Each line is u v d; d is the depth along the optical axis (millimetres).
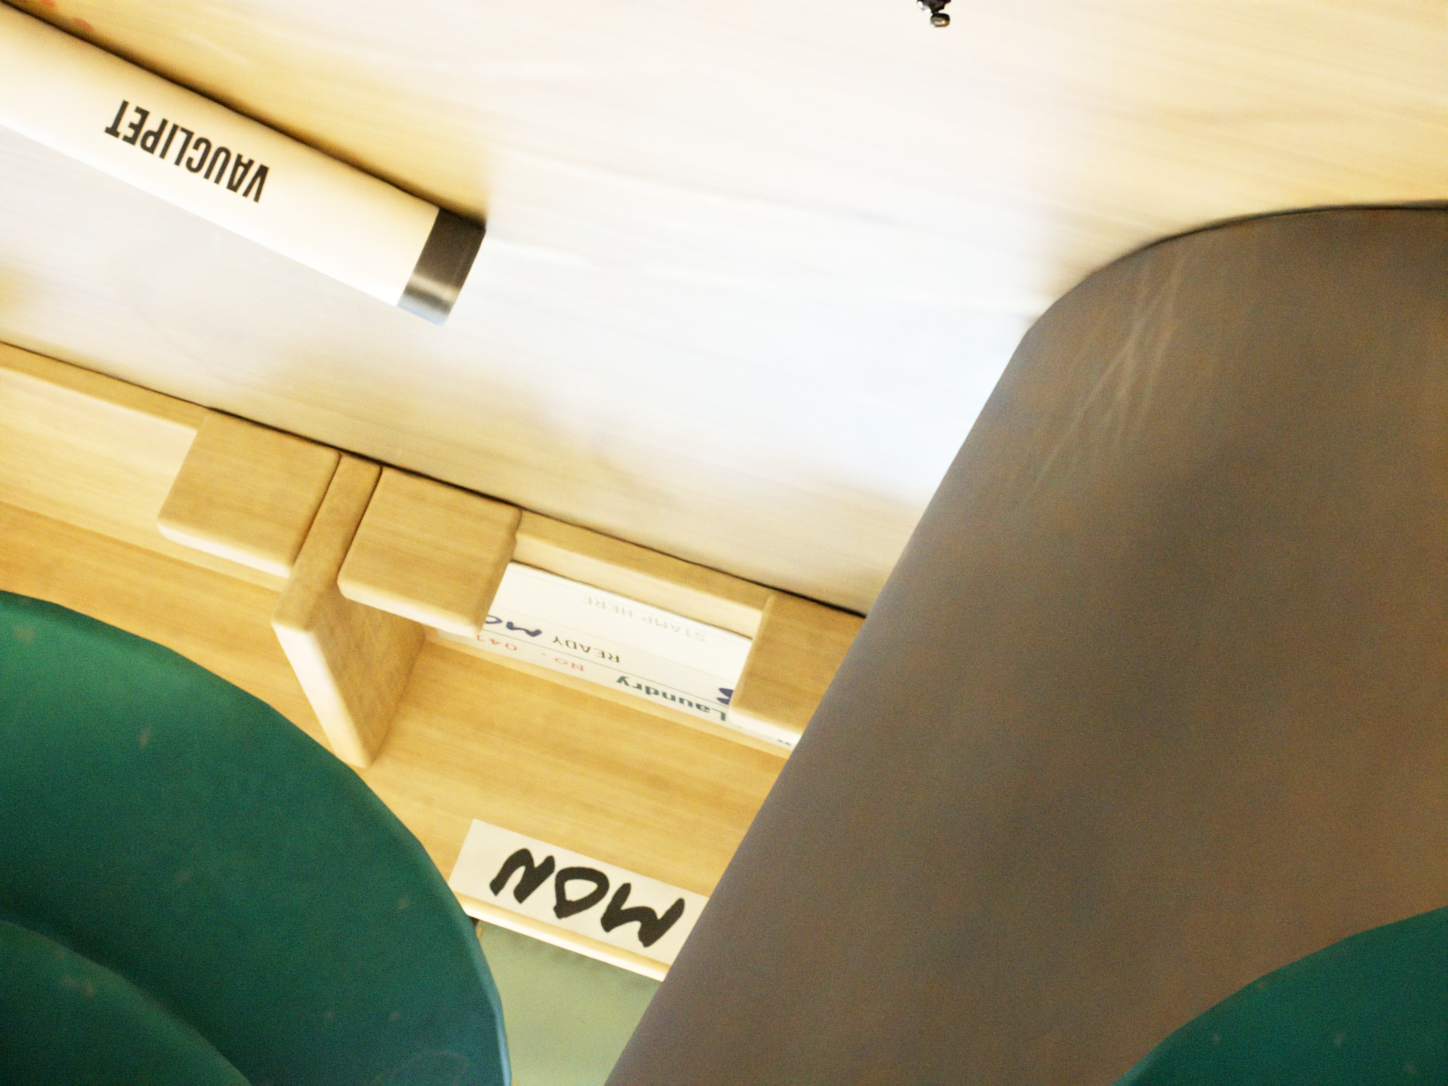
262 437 509
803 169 351
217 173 383
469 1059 68
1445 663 274
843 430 423
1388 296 301
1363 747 271
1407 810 266
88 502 579
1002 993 272
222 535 501
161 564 595
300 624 494
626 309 409
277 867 63
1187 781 276
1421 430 289
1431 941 66
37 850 61
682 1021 308
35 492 586
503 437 476
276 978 64
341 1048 66
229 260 445
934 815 293
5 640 61
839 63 324
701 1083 294
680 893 563
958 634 312
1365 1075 67
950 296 367
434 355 452
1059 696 292
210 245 442
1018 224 345
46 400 526
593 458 470
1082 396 324
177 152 382
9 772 61
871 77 325
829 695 338
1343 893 264
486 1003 68
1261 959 262
